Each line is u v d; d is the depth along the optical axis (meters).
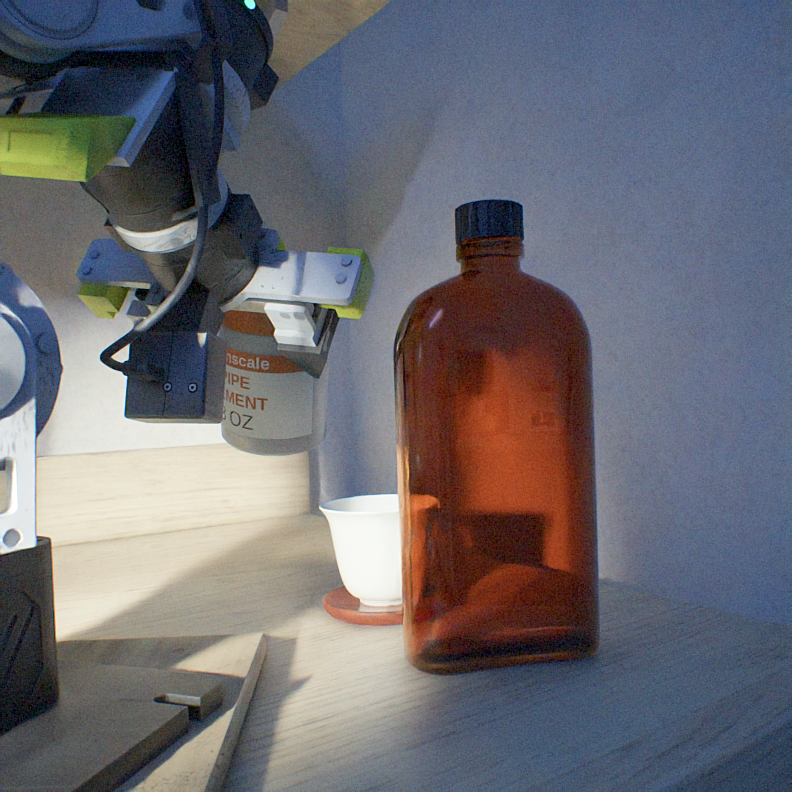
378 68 0.795
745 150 0.467
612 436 0.560
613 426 0.559
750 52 0.461
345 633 0.399
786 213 0.447
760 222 0.461
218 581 0.519
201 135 0.322
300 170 0.825
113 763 0.221
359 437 0.847
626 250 0.544
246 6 0.351
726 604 0.487
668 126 0.512
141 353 0.361
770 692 0.301
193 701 0.269
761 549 0.467
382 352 0.805
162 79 0.303
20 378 0.249
